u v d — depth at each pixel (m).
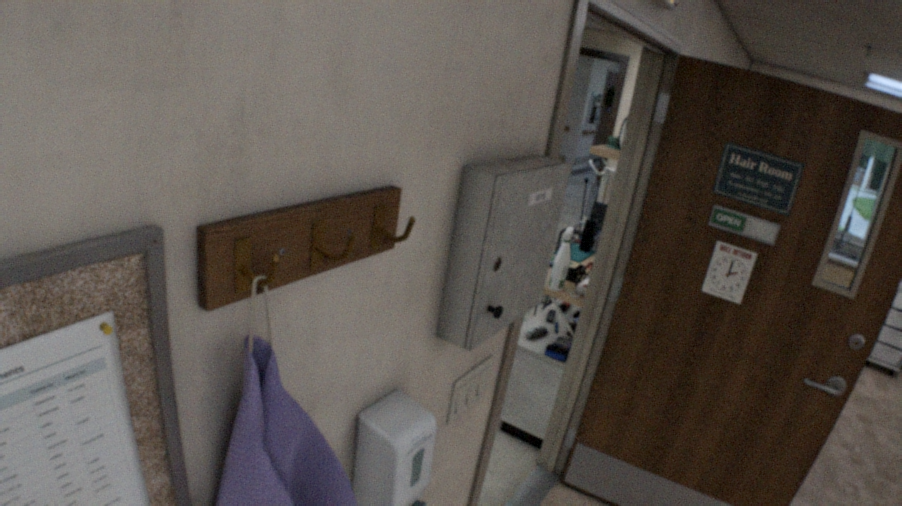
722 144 1.890
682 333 2.138
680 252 2.069
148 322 0.485
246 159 0.540
